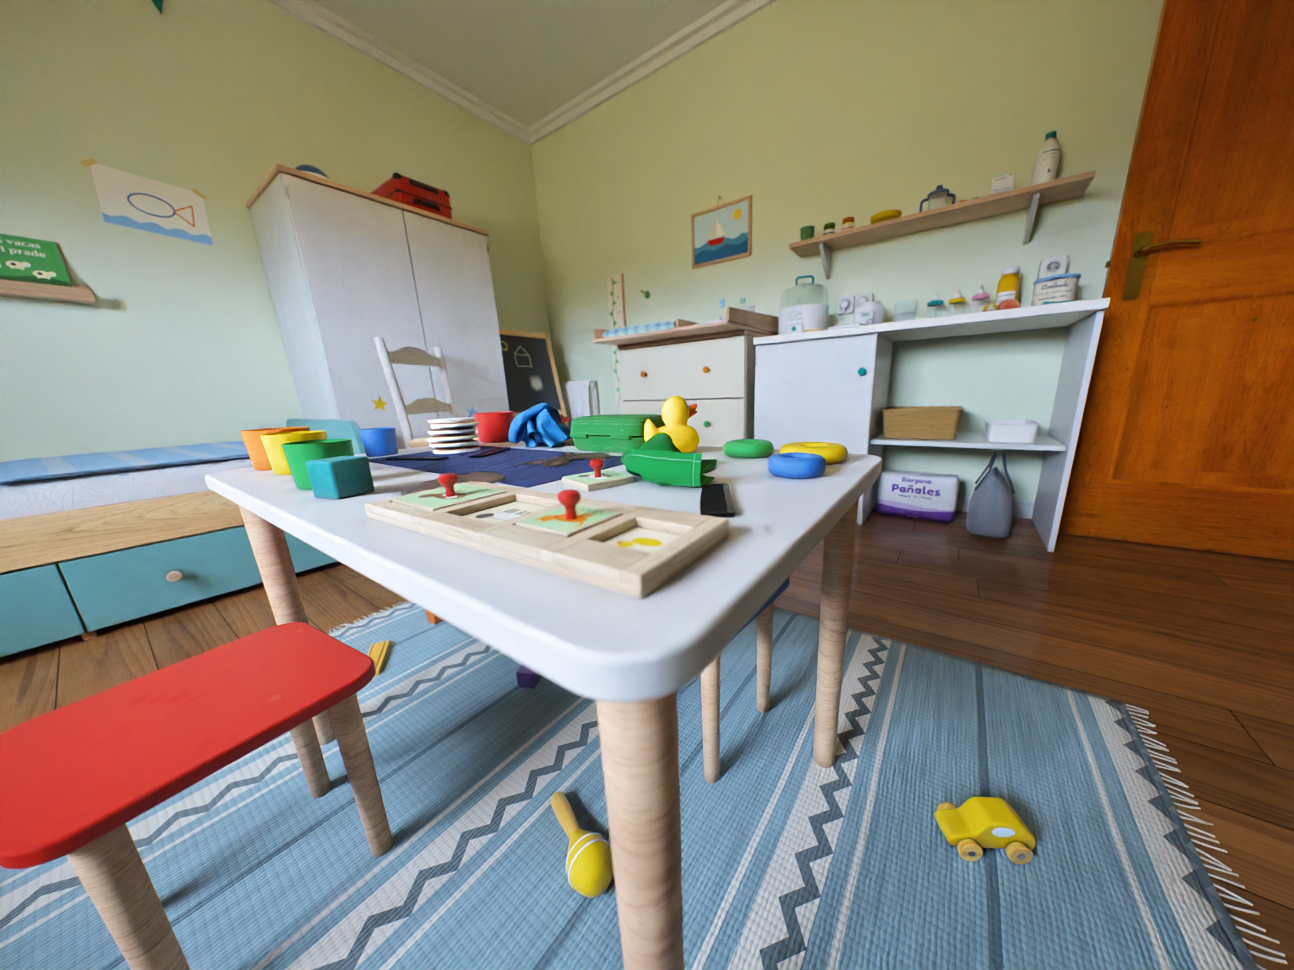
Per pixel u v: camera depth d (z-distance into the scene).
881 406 1.962
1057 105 1.575
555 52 2.363
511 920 0.498
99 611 1.158
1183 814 0.595
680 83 2.368
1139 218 1.380
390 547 0.279
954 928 0.476
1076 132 1.563
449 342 2.251
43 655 1.092
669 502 0.368
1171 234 1.356
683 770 0.687
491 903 0.515
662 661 0.157
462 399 2.345
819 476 0.454
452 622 0.216
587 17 2.152
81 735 0.428
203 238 1.848
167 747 0.408
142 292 1.729
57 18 1.507
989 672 0.893
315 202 1.737
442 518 0.297
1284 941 0.459
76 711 0.463
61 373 1.595
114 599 1.177
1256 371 1.316
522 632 0.177
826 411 1.843
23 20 1.456
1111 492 1.565
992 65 1.649
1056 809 0.603
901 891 0.512
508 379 2.814
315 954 0.474
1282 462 1.326
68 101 1.543
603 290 3.016
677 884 0.236
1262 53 1.187
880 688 0.857
